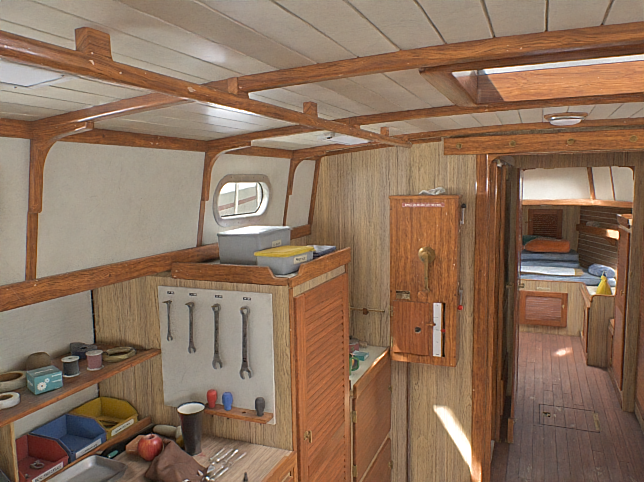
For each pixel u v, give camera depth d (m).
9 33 0.568
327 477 1.952
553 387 4.371
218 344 1.699
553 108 1.667
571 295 5.722
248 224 2.256
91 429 1.765
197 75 0.961
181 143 1.719
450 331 2.496
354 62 0.906
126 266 1.578
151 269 1.681
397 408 2.783
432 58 0.856
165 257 1.742
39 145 1.217
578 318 5.722
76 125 1.167
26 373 1.517
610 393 4.230
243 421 1.738
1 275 1.226
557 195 5.552
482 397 2.570
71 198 1.370
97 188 1.445
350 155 2.721
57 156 1.307
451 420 2.678
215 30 0.712
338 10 0.660
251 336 1.676
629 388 3.880
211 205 1.970
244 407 1.718
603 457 3.268
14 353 1.651
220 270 1.704
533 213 6.732
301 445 1.706
